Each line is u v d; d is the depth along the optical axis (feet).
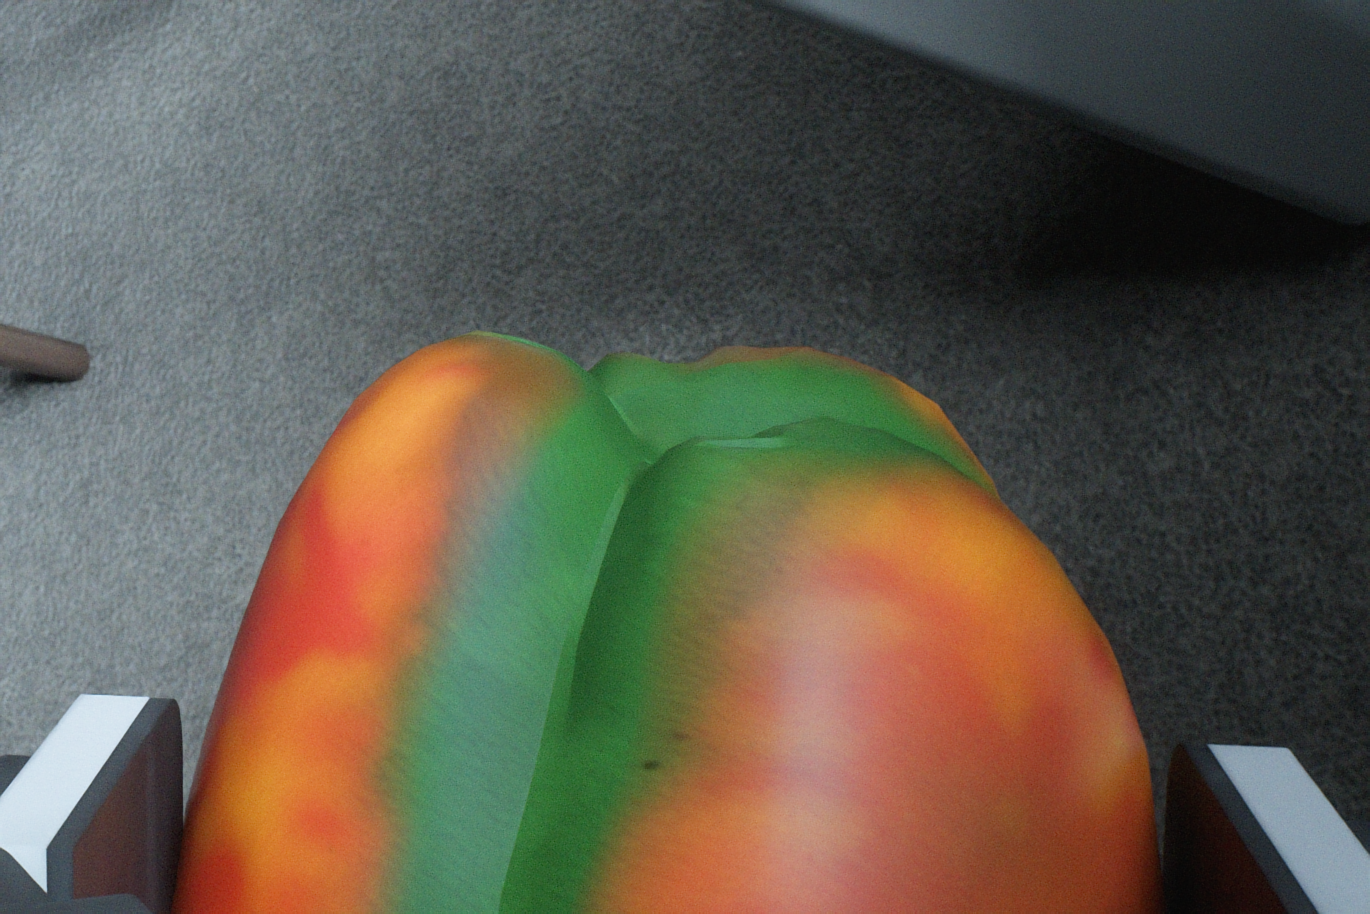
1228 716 3.654
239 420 4.921
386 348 4.703
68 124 5.297
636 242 4.371
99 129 5.236
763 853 0.543
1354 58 2.816
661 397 0.655
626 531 0.593
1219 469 3.692
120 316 5.152
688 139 4.321
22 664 5.247
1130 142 2.843
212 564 4.934
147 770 0.608
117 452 5.124
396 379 0.631
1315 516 3.599
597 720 0.574
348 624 0.599
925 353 4.006
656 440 0.645
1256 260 3.684
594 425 0.612
